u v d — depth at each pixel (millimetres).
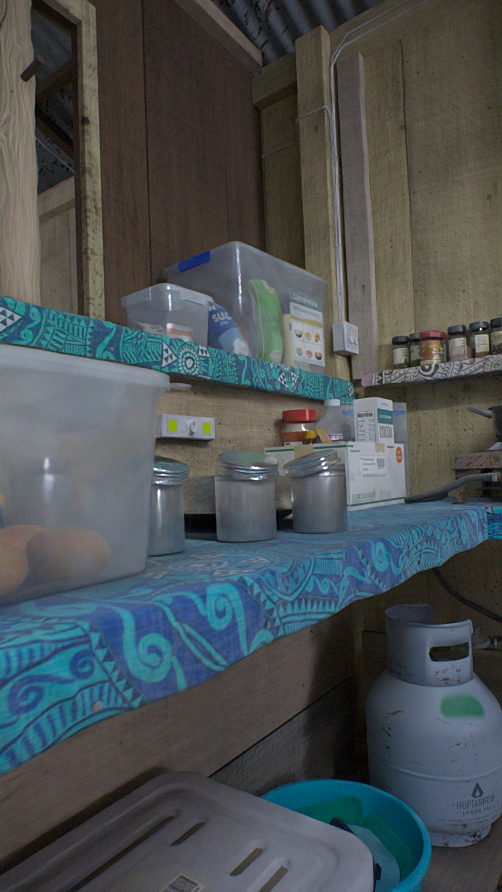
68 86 2289
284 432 1450
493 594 1542
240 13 1912
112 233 1427
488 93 1561
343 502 818
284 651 1395
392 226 1726
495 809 1230
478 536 1106
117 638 370
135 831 836
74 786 890
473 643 1376
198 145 1725
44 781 849
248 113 1960
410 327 1689
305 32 1939
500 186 1541
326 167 1746
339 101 1792
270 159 1999
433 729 1221
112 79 1456
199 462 1175
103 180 1413
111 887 722
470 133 1589
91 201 1347
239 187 1891
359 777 1538
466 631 1300
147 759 1016
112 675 363
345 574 636
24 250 1003
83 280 1345
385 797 1226
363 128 1751
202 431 1144
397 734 1257
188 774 987
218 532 756
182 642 419
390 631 1351
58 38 2115
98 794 926
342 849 777
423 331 1665
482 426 1563
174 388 1126
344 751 1620
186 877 734
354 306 1758
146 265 1518
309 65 1786
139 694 382
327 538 745
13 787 809
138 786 995
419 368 1553
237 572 518
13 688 310
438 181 1642
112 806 900
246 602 486
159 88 1597
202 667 435
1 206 1002
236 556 616
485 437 1558
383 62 1746
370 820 1245
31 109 1027
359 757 1644
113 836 827
